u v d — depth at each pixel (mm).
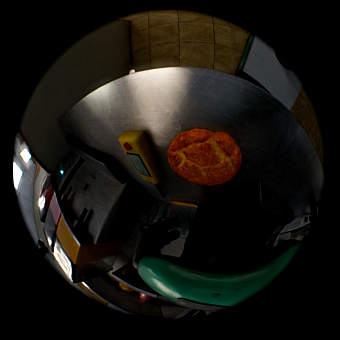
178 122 82
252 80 241
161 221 132
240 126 58
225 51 208
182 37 200
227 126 65
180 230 472
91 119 125
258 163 73
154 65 524
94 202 238
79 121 148
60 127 267
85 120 135
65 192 240
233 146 68
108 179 298
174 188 215
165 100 68
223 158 82
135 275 194
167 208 530
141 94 69
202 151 85
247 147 68
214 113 62
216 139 70
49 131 183
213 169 96
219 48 206
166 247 403
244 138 64
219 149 78
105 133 145
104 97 79
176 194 246
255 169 81
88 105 96
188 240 180
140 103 78
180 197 255
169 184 207
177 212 528
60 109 206
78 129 189
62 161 351
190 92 56
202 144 81
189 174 124
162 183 219
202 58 360
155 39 243
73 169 323
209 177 111
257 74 155
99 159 201
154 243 82
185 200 261
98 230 180
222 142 69
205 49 268
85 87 302
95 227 184
